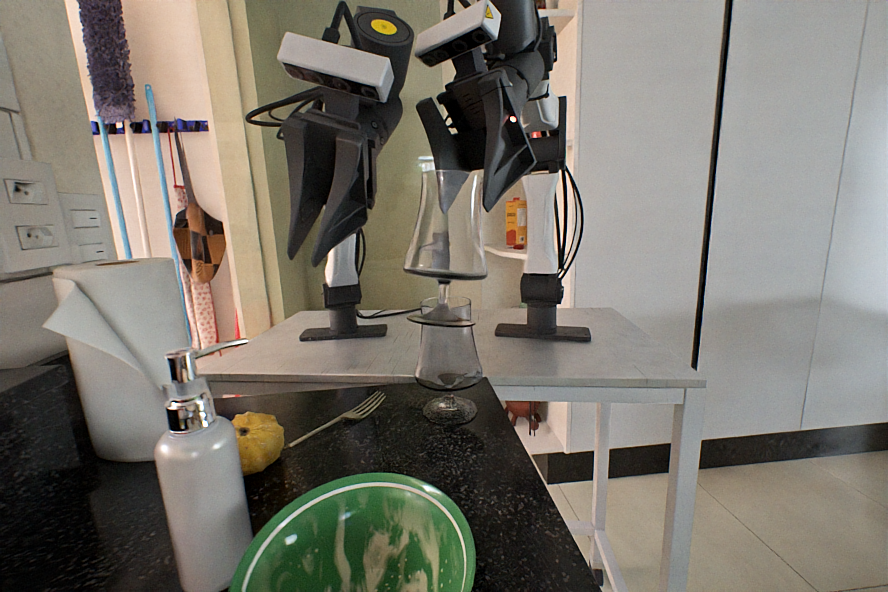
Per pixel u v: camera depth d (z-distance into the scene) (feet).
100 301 1.310
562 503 4.922
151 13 4.893
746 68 4.298
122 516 1.144
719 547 4.200
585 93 4.205
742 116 4.398
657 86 4.254
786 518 4.534
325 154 1.151
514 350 2.468
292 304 5.324
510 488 1.183
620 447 5.119
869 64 4.405
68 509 1.183
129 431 1.401
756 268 4.781
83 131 1.915
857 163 4.625
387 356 2.469
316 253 1.155
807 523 4.451
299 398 1.834
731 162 4.492
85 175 1.911
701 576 3.887
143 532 1.081
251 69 4.359
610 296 4.690
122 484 1.285
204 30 4.246
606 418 3.477
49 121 1.729
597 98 4.225
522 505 1.113
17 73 1.594
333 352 2.587
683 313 4.817
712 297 4.807
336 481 0.940
